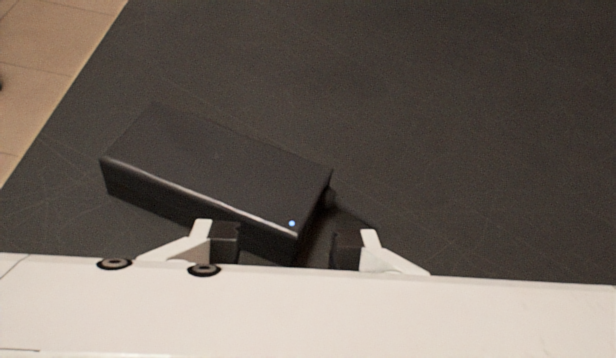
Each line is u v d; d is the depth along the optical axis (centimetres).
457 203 26.3
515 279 24.0
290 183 22.2
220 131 23.4
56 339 10.1
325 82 30.4
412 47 33.7
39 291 11.4
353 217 24.7
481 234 25.3
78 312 10.9
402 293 12.9
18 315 10.6
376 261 16.5
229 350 10.3
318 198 22.1
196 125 23.4
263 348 10.4
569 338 11.9
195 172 21.8
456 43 34.8
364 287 12.9
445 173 27.4
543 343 11.6
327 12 34.7
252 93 28.9
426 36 34.7
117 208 23.1
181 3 32.8
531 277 24.2
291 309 11.8
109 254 21.7
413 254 24.0
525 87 33.0
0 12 163.0
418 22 35.6
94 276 12.2
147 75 28.4
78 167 24.1
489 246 24.9
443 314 12.2
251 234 21.5
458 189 26.8
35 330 10.2
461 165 27.9
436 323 11.9
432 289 13.2
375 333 11.3
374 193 25.8
